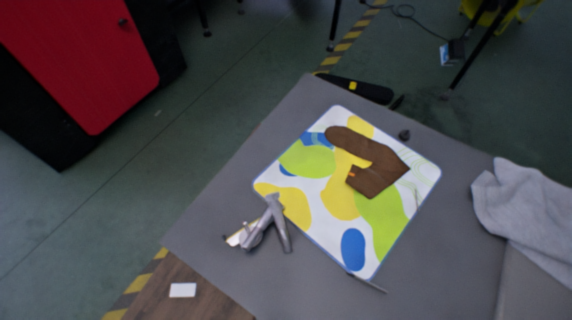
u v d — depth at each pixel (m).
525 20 1.897
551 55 1.786
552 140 1.452
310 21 1.936
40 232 1.183
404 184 0.618
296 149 0.661
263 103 1.557
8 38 0.880
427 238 0.561
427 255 0.545
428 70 1.704
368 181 0.610
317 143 0.670
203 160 1.369
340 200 0.597
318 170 0.633
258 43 1.813
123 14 1.145
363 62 1.734
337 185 0.615
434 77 1.675
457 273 0.529
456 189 0.617
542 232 0.514
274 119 0.709
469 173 0.637
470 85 1.645
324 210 0.586
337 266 0.533
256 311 0.493
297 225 0.569
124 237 1.177
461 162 0.652
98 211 1.232
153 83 1.439
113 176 1.319
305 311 0.494
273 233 0.563
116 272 1.107
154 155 1.380
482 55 1.779
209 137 1.438
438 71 1.701
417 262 0.538
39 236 1.175
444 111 1.543
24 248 1.149
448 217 0.584
